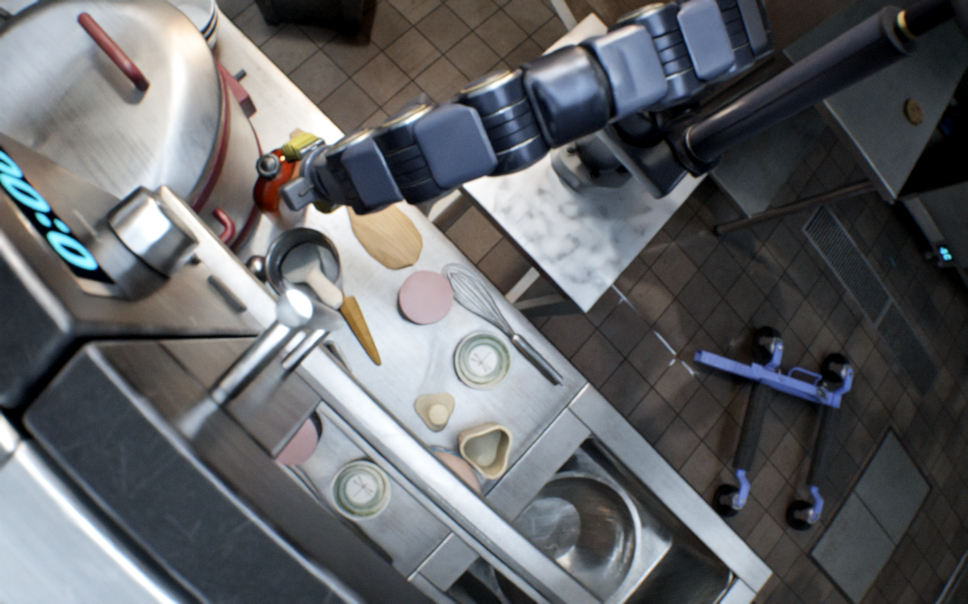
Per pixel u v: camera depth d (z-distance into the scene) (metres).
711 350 1.930
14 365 0.110
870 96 1.185
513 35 1.847
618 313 1.861
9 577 0.104
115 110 0.502
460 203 1.771
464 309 0.891
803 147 1.815
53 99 0.487
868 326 2.108
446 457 0.777
